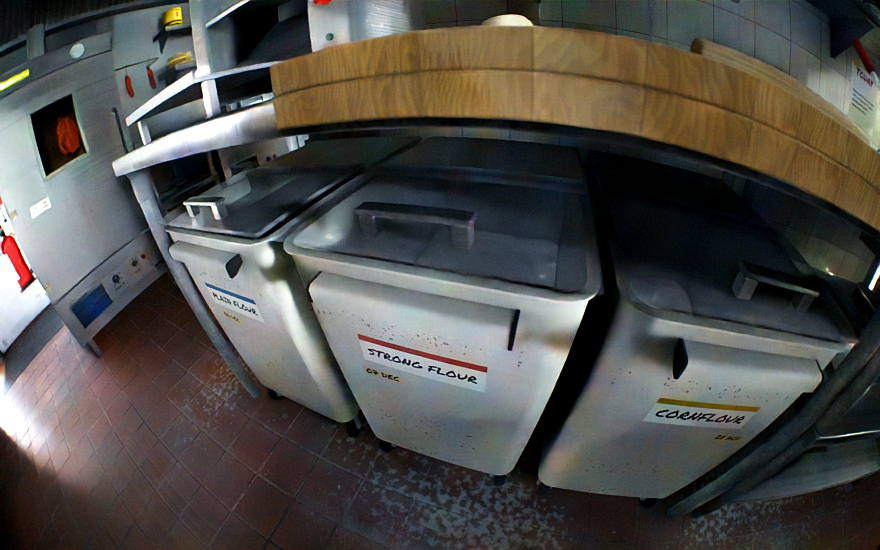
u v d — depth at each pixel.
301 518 0.657
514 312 0.323
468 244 0.331
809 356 0.185
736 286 0.233
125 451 0.717
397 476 0.773
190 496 0.650
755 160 0.114
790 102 0.080
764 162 0.110
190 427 0.862
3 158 0.375
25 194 0.554
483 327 0.314
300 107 0.215
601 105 0.145
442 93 0.176
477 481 0.746
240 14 0.527
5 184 0.423
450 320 0.325
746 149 0.114
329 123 0.218
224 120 0.270
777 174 0.108
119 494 0.568
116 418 0.826
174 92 0.296
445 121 0.203
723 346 0.242
